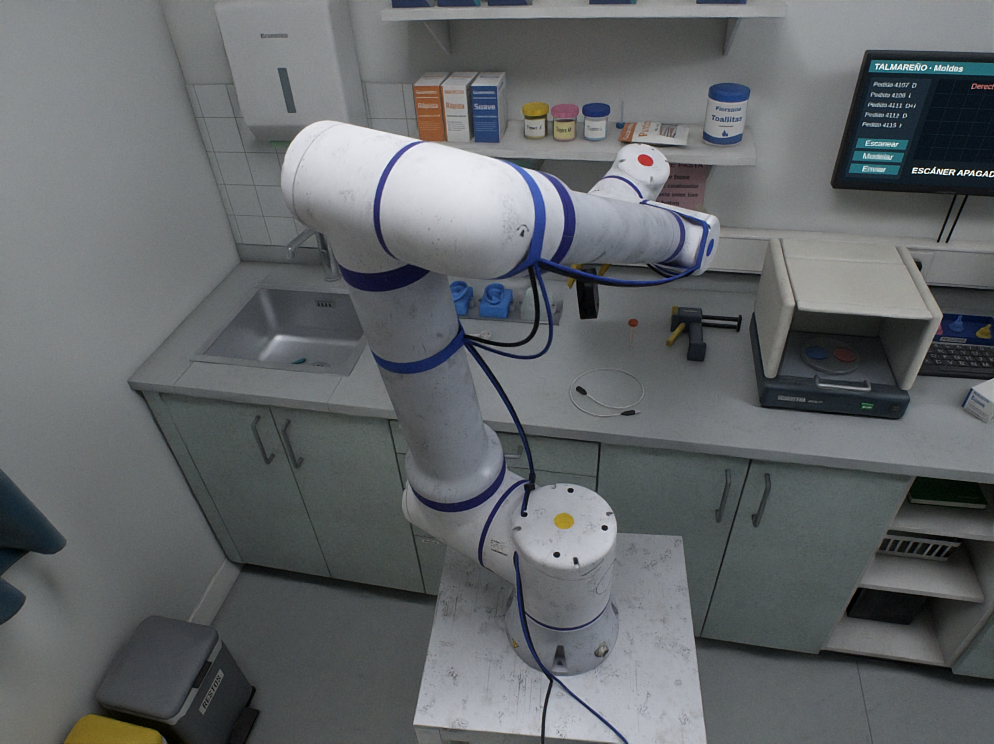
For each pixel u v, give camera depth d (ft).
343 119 5.308
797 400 4.701
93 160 4.957
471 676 3.617
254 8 4.893
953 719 5.795
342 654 6.640
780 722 5.890
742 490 4.905
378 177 2.020
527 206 1.985
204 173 6.272
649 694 3.485
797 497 4.808
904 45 4.552
